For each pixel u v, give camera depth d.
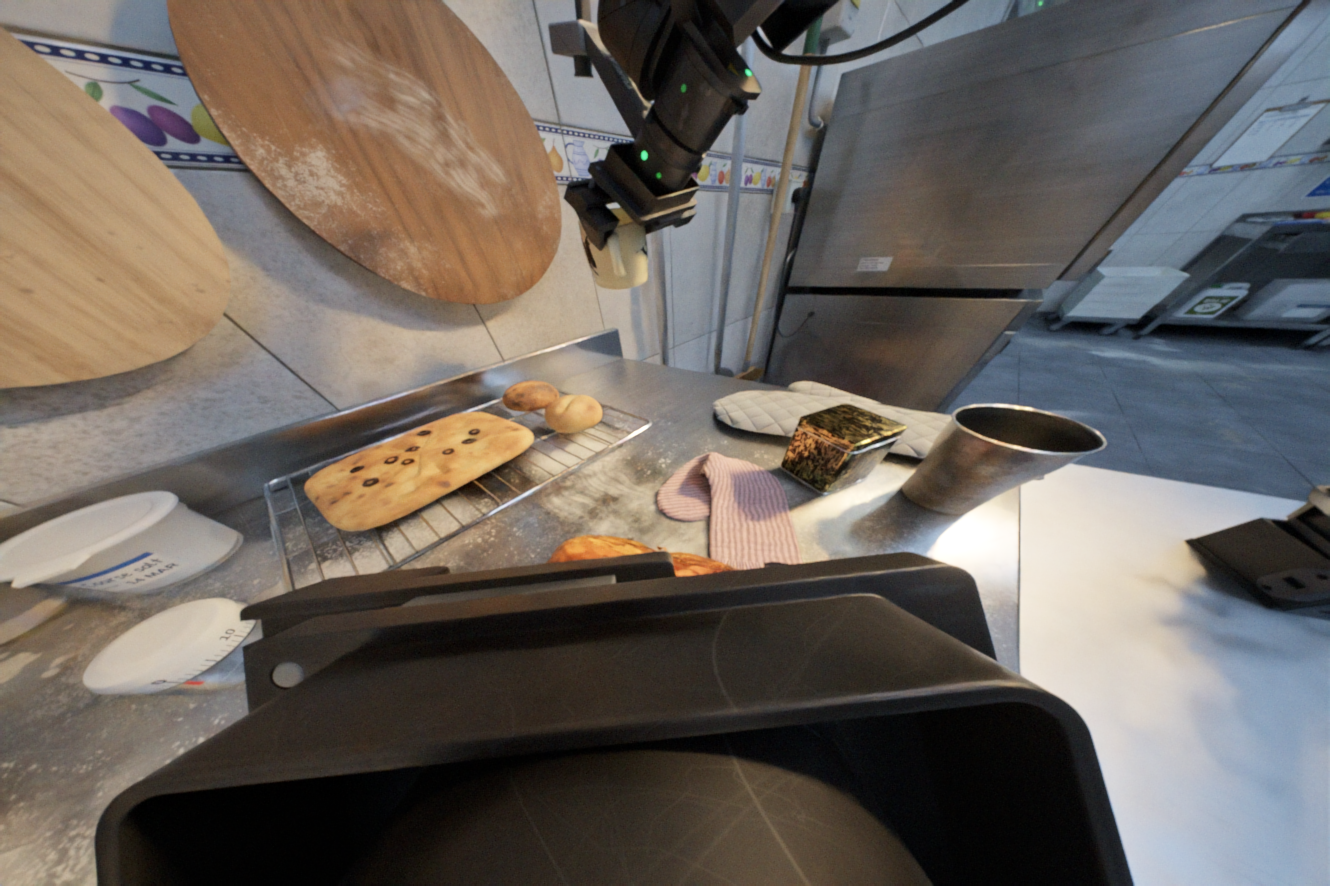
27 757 0.184
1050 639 0.280
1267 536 0.297
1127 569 0.327
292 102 0.260
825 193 0.942
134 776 0.173
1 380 0.232
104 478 0.310
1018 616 0.207
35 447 0.276
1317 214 1.995
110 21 0.219
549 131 0.434
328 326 0.371
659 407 0.500
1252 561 0.302
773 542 0.262
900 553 0.050
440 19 0.294
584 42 0.235
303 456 0.391
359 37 0.268
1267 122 1.988
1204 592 0.303
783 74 0.692
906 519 0.280
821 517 0.289
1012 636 0.198
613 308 0.671
